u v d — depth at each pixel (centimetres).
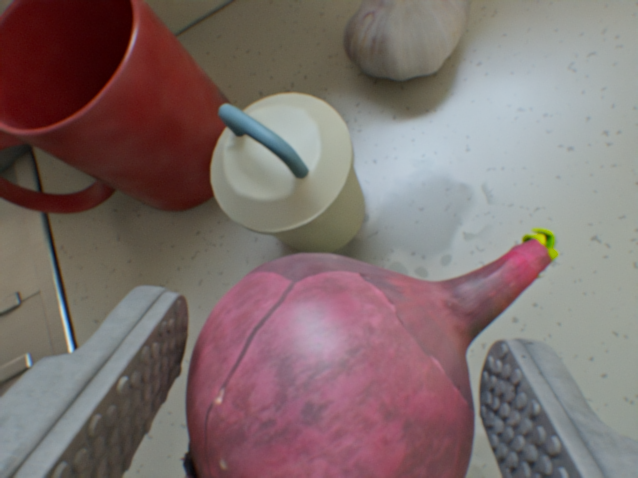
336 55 26.1
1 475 5.2
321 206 16.5
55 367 6.9
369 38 21.4
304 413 8.1
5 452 5.5
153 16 18.7
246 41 28.1
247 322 9.4
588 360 18.8
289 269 10.4
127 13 21.5
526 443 8.0
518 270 11.2
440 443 8.7
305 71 26.4
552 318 19.6
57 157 19.6
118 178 21.4
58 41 22.0
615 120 21.0
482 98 23.0
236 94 27.3
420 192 22.6
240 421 8.5
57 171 29.7
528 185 21.3
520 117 22.2
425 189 22.6
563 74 22.2
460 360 10.3
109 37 23.1
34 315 28.0
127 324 8.2
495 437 9.3
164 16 28.2
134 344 7.8
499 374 9.5
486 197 21.7
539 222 20.7
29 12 20.3
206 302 24.3
